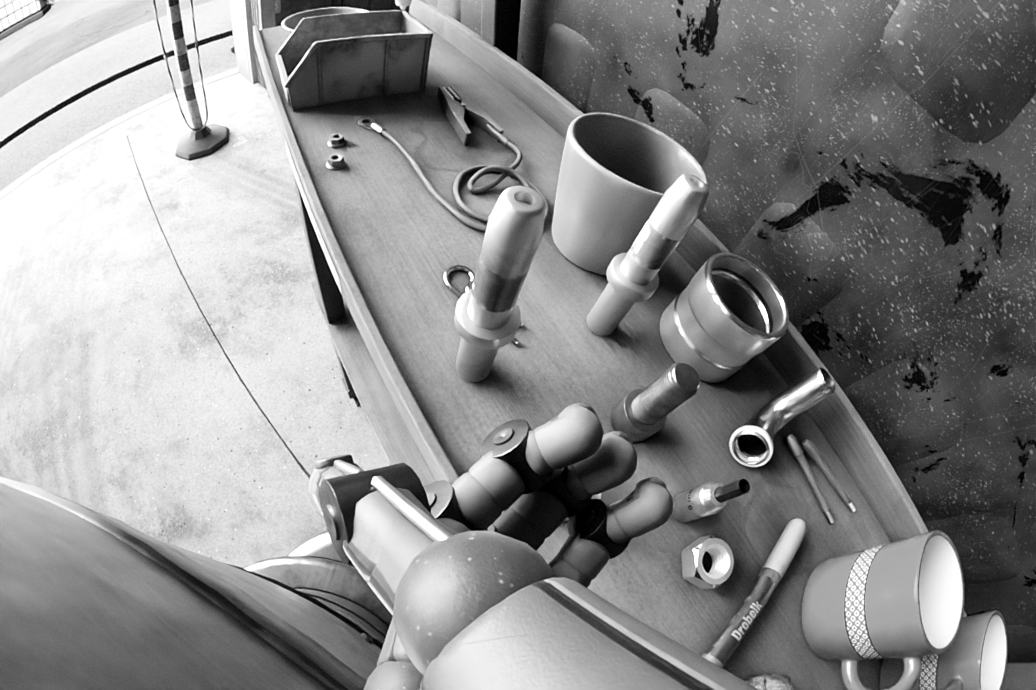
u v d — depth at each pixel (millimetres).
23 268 855
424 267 281
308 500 890
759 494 250
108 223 1094
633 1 317
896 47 155
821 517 251
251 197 1347
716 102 314
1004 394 176
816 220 288
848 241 269
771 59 245
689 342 274
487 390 244
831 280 297
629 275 237
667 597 199
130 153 1307
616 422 246
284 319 1130
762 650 188
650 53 342
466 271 286
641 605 194
